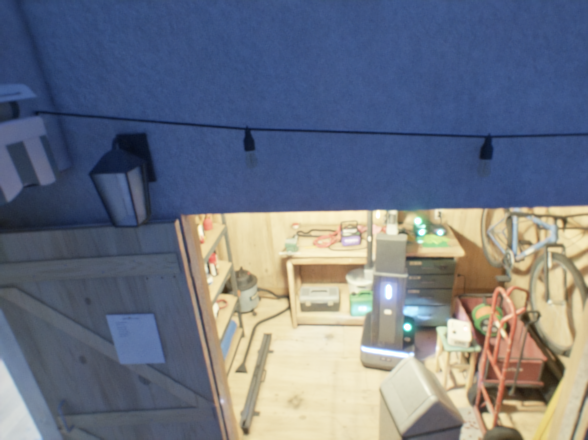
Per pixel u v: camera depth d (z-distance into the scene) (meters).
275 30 1.113
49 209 1.457
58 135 1.298
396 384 2.194
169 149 1.303
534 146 1.175
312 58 1.135
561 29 1.041
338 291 3.752
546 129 1.151
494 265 3.337
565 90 1.102
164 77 1.203
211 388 1.702
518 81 1.104
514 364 2.710
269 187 1.324
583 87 1.094
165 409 1.748
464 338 2.757
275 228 3.985
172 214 1.410
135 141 1.288
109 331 1.565
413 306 3.486
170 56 1.174
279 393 3.060
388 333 3.033
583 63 1.069
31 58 1.196
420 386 2.056
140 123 1.275
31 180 0.983
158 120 1.264
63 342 1.588
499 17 1.043
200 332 1.581
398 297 2.869
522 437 2.389
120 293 1.487
